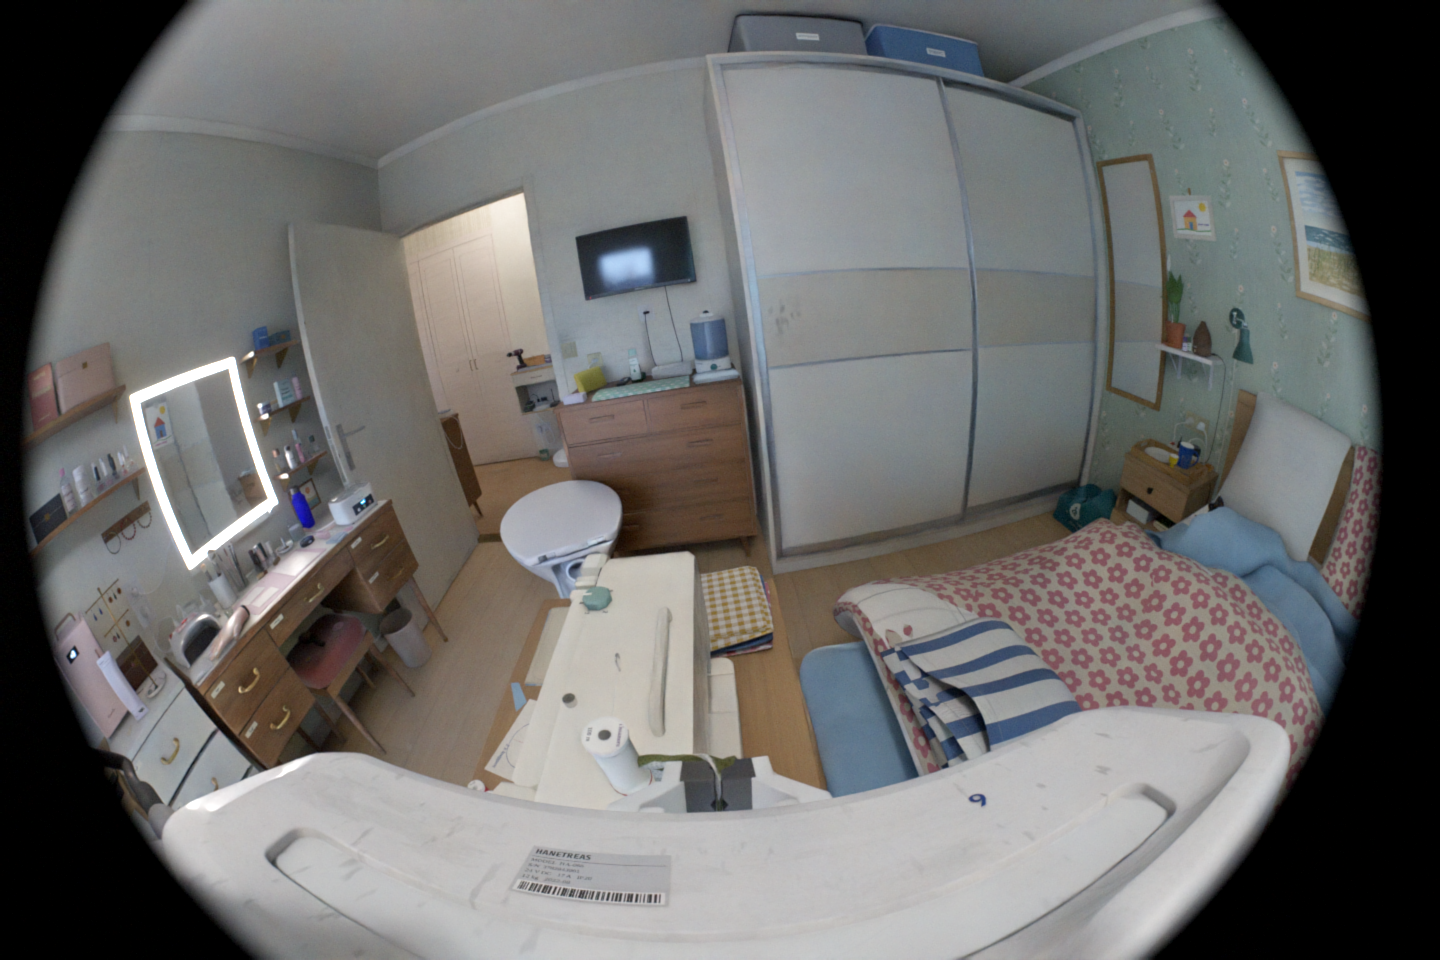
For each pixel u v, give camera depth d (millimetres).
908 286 1488
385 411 1752
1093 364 1611
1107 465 1634
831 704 697
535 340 3671
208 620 570
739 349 2123
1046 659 581
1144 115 692
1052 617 668
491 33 983
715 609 660
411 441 1965
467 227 3257
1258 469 501
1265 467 468
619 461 1866
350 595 1215
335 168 1333
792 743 453
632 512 1958
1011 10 757
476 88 1371
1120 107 806
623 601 360
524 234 3321
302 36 429
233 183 705
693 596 362
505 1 811
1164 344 1050
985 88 1144
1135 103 701
